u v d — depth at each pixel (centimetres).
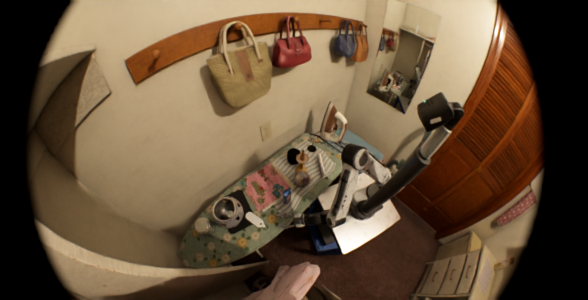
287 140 102.3
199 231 53.6
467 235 60.9
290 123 93.0
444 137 19.5
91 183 22.7
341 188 41.2
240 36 39.5
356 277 103.1
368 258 113.8
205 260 51.4
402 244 115.4
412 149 105.3
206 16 29.2
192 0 23.0
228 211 65.8
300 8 46.2
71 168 14.1
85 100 13.9
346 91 124.4
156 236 52.1
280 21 44.3
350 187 40.0
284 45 46.9
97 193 25.5
